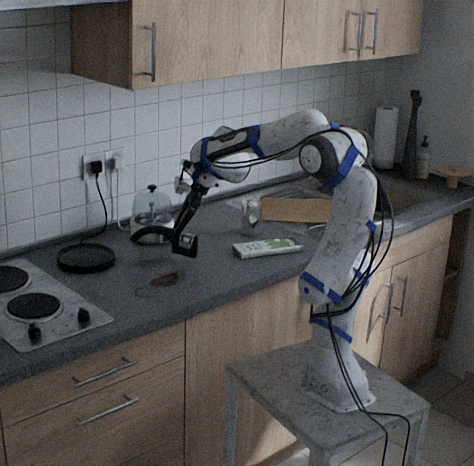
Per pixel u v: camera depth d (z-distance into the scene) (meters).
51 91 2.374
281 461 2.937
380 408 2.085
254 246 2.524
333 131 1.939
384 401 2.116
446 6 3.149
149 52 2.183
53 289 2.226
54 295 2.191
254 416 2.615
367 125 3.513
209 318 2.312
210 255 2.501
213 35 2.321
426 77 3.315
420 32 3.279
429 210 2.962
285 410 2.068
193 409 2.389
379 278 2.882
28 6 1.897
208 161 2.098
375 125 3.409
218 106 2.866
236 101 2.919
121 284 2.285
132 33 2.123
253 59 2.463
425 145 3.275
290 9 2.506
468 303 3.425
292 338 2.624
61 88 2.395
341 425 2.010
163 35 2.197
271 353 2.341
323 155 1.876
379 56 2.897
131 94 2.585
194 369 2.336
